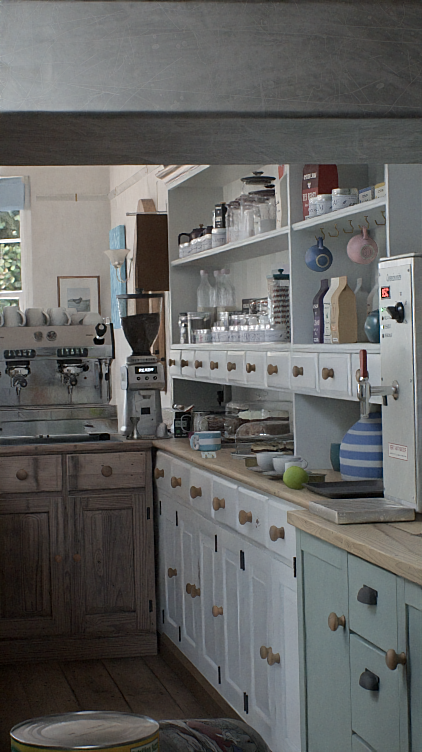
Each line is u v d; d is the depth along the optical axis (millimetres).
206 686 5788
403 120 752
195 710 5790
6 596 6690
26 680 6376
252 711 5063
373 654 3341
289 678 4561
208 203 7481
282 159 906
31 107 711
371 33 740
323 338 5028
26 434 6746
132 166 10506
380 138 819
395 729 3204
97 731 825
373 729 3357
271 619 4757
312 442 5159
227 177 7073
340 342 4801
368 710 3390
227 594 5417
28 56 711
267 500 4724
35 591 6713
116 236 11036
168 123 741
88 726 837
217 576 5572
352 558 3479
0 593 6693
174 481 6139
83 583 6746
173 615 6545
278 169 6386
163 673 6443
